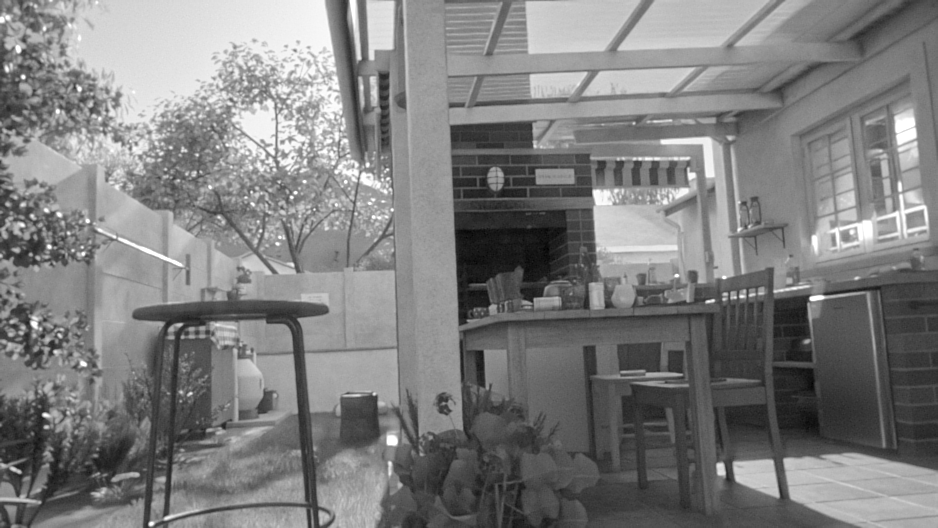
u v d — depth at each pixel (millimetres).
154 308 1316
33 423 2790
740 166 5960
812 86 4885
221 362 5902
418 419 1643
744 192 5908
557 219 5222
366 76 3950
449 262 1615
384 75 3686
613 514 2567
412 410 1818
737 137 5994
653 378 3448
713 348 3127
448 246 1619
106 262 4671
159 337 1318
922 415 3353
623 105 5060
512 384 2442
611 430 3397
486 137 5328
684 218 11106
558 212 5230
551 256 5701
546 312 2448
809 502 2608
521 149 5216
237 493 3271
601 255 13593
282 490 3192
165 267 5889
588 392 3859
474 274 5662
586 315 2466
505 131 5359
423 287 1600
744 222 5923
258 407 7212
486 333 3032
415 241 1611
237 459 4271
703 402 2528
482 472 1262
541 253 5762
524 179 5205
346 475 3533
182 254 6481
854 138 4617
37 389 2799
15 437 2622
